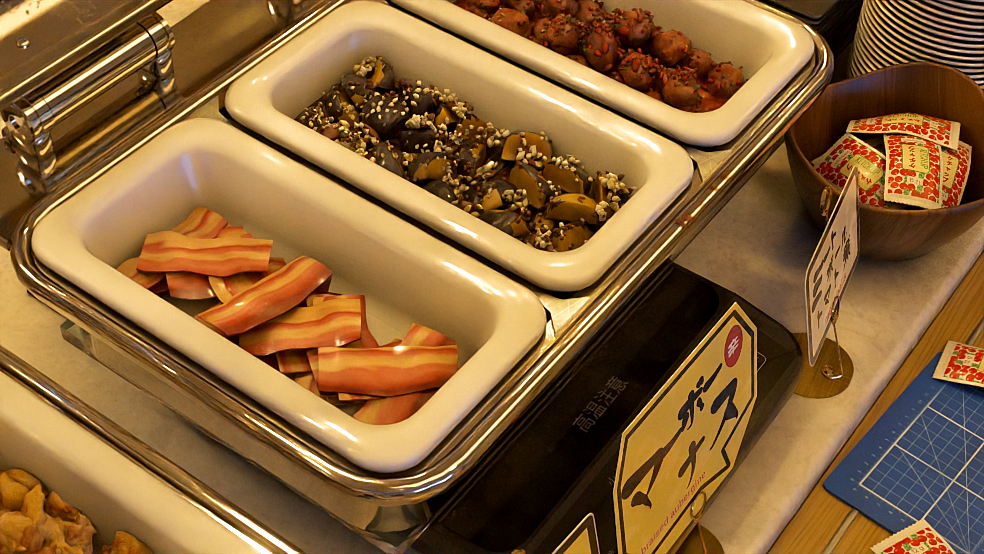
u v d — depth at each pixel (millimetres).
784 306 1189
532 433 1021
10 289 1170
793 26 1175
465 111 1124
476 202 1060
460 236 1000
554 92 1106
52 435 868
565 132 1100
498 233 1000
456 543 959
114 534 862
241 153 1047
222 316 978
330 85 1160
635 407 1040
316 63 1138
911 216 1130
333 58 1152
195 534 825
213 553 818
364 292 1027
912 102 1263
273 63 1117
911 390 1155
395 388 950
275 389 898
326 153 1049
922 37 1250
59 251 972
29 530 795
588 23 1228
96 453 860
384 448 871
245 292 993
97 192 1012
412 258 987
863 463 1104
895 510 1075
